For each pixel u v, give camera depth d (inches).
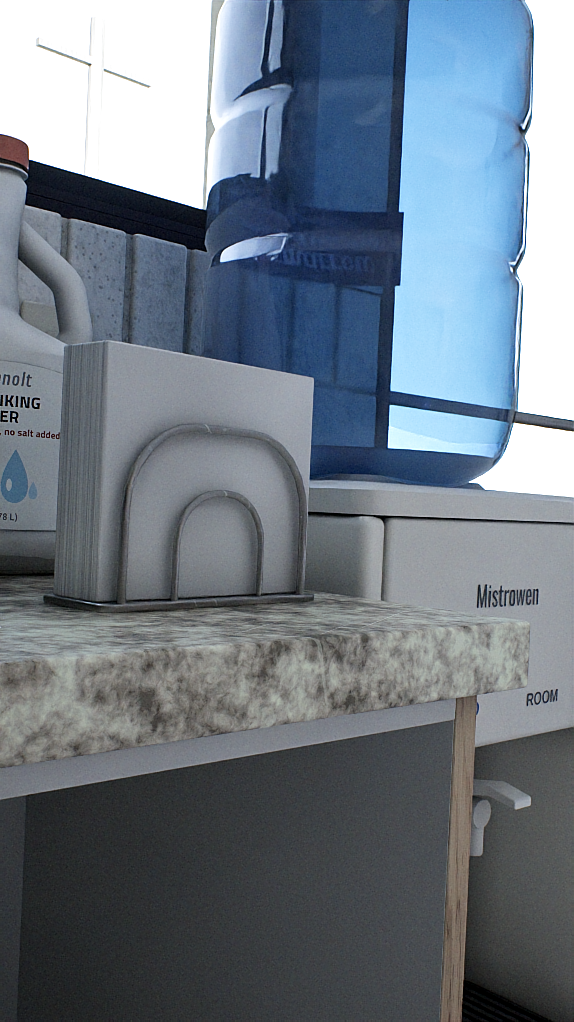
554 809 33.60
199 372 20.16
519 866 34.56
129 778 29.14
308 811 23.55
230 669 15.14
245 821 25.23
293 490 22.35
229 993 25.51
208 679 14.87
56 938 31.97
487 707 28.48
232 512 21.00
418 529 26.17
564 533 30.76
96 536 18.59
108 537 18.68
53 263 27.69
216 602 20.28
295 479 22.09
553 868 33.57
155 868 28.06
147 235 38.82
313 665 16.31
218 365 20.53
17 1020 33.72
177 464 19.84
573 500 31.15
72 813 31.45
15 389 25.05
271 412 21.73
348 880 22.52
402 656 17.77
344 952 22.56
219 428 20.24
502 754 35.21
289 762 24.08
